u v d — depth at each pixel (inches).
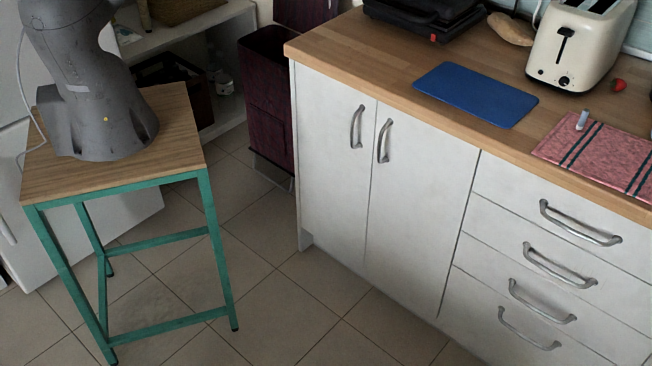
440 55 55.57
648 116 47.58
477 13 59.06
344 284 77.19
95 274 78.27
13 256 68.99
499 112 47.73
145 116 52.67
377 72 52.95
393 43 57.46
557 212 45.26
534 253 49.41
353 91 54.88
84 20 43.05
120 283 77.09
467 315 61.26
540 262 49.47
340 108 57.70
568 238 45.87
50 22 41.72
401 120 52.30
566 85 48.91
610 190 40.33
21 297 75.19
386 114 53.31
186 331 71.29
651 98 49.02
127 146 51.31
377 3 56.32
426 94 50.04
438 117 47.70
